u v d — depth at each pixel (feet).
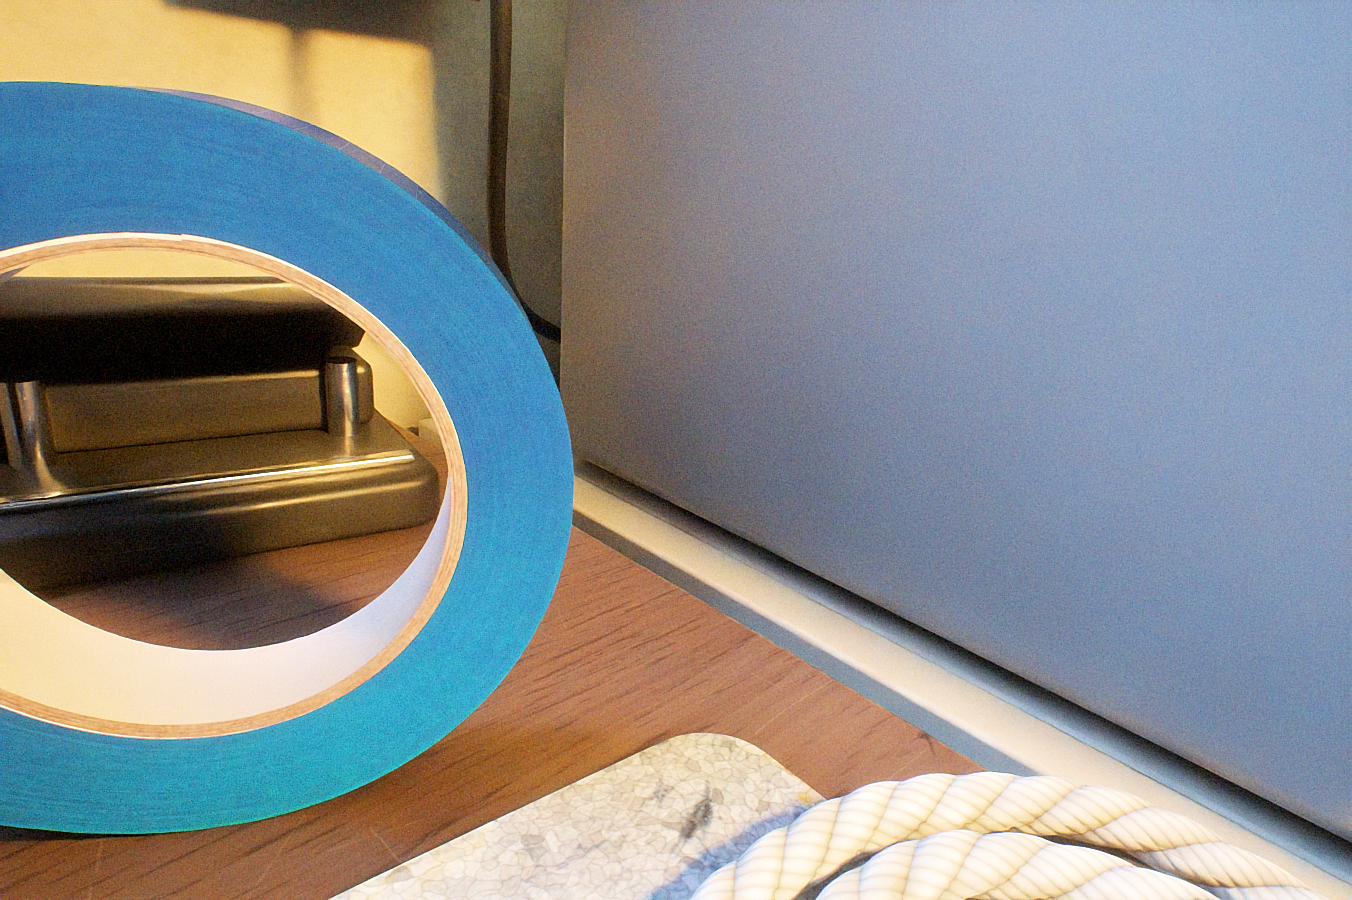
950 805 0.554
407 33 1.425
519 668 0.722
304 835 0.551
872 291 0.936
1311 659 0.716
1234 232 0.701
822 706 0.704
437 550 0.561
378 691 0.551
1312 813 0.740
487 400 0.509
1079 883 0.519
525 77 1.573
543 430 0.523
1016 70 0.796
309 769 0.556
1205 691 0.774
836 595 1.086
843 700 0.713
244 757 0.544
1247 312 0.704
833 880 0.489
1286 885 0.562
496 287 0.490
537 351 0.507
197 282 0.786
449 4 1.455
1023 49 0.789
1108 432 0.791
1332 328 0.670
